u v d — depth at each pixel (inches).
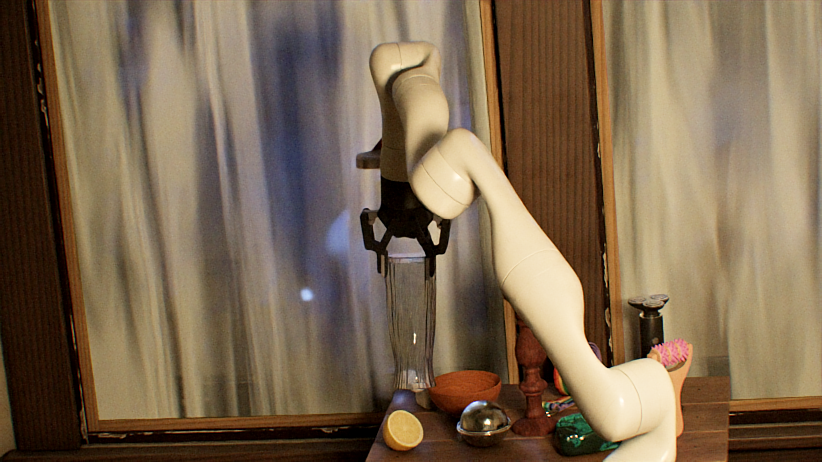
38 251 160.00
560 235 154.66
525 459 141.54
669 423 116.60
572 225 154.36
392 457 143.79
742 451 157.08
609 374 115.58
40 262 160.19
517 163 153.74
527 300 119.23
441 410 151.46
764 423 157.45
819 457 156.46
